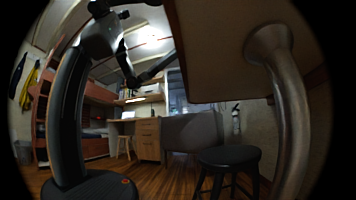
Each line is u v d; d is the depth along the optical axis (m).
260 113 0.555
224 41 0.117
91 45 0.328
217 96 0.436
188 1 0.057
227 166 0.218
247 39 0.096
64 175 0.169
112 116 2.235
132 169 1.075
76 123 0.348
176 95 4.127
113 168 1.015
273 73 0.085
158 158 1.284
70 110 0.309
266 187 0.296
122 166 1.137
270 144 0.407
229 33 0.098
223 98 0.475
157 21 0.901
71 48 0.247
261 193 0.274
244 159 0.219
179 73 2.304
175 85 3.057
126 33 0.981
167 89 2.022
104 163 1.126
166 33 1.135
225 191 0.488
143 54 1.562
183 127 1.011
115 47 0.467
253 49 0.101
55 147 0.176
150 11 0.725
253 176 0.217
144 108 2.081
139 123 1.437
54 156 0.157
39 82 0.293
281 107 0.079
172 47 1.454
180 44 0.130
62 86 0.243
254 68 0.178
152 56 1.643
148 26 0.964
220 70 0.211
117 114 1.978
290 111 0.060
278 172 0.062
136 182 0.754
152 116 1.477
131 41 1.194
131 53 1.476
